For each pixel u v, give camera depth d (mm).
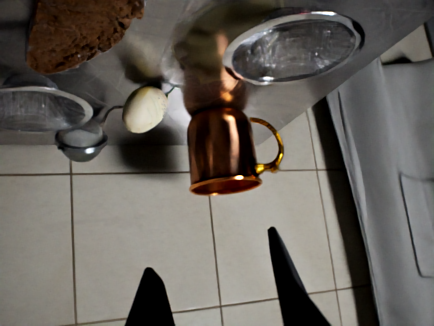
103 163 628
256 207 695
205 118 506
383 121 748
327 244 722
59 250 575
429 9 359
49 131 448
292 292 141
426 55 942
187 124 565
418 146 811
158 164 657
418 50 937
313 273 699
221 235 661
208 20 342
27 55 335
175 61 401
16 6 298
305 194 734
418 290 693
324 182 754
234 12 335
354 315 704
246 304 646
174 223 641
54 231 579
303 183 738
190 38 365
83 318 563
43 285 557
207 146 497
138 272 603
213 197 674
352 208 760
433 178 795
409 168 766
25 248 561
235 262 657
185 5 321
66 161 610
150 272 182
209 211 666
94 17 300
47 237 574
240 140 502
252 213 689
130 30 344
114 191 622
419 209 737
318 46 402
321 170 760
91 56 353
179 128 576
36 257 563
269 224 695
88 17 298
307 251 706
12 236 559
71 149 470
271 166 495
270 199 708
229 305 637
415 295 691
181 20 339
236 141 499
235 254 661
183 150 677
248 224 682
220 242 658
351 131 774
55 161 604
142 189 638
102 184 619
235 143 497
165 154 665
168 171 660
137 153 650
